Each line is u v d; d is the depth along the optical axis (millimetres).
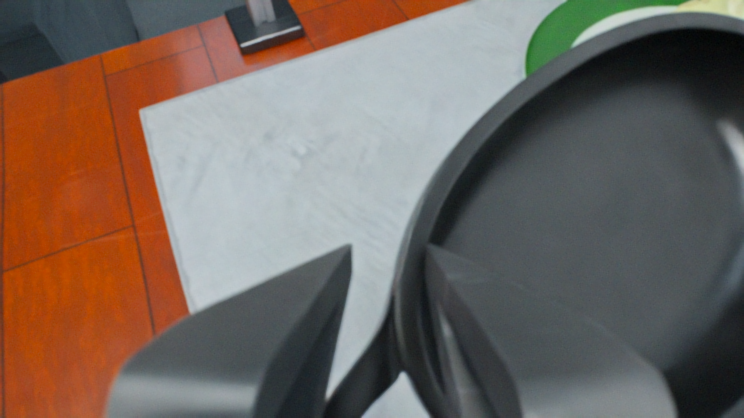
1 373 326
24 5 877
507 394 75
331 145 413
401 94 440
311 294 103
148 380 71
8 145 441
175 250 367
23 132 449
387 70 459
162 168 412
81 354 329
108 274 361
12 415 310
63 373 323
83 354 329
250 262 357
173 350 77
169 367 73
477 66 453
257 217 378
